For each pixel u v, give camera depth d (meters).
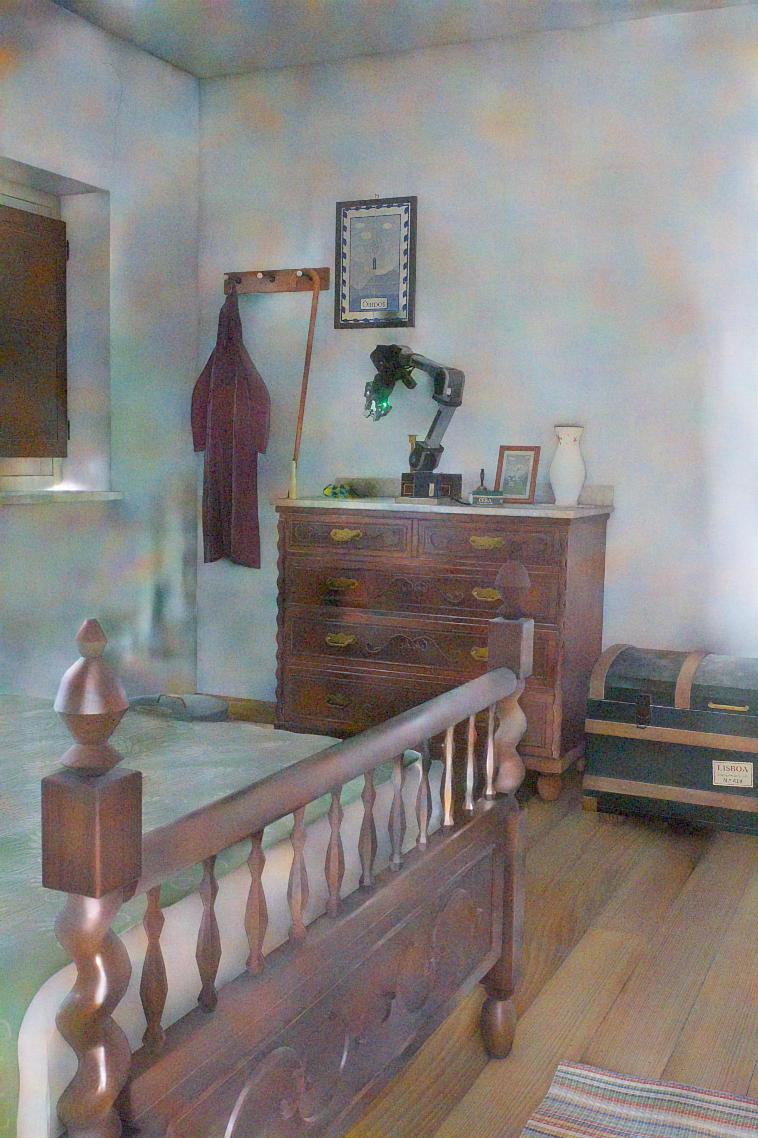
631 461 3.978
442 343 4.230
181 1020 1.206
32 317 4.079
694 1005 2.338
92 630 1.010
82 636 1.008
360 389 4.383
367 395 4.107
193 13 3.876
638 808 3.444
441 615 3.803
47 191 4.143
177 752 2.022
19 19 3.672
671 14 3.796
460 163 4.144
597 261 3.969
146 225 4.321
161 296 4.430
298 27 3.986
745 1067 2.102
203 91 4.560
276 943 1.533
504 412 4.153
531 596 3.651
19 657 3.854
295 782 1.334
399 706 3.874
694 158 3.807
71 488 4.304
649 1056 2.135
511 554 2.028
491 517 3.673
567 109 3.968
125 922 1.299
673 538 3.940
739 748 3.297
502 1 3.719
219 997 1.259
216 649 4.753
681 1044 2.181
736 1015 2.299
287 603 4.028
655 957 2.560
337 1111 1.501
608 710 3.457
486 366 4.167
